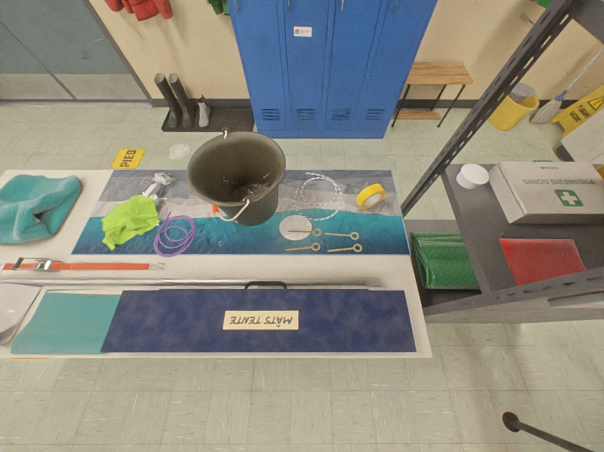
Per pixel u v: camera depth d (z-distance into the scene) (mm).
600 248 637
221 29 1745
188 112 2165
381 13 1300
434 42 1823
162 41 1816
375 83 1662
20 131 2165
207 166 766
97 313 718
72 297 741
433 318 947
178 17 1679
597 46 1849
